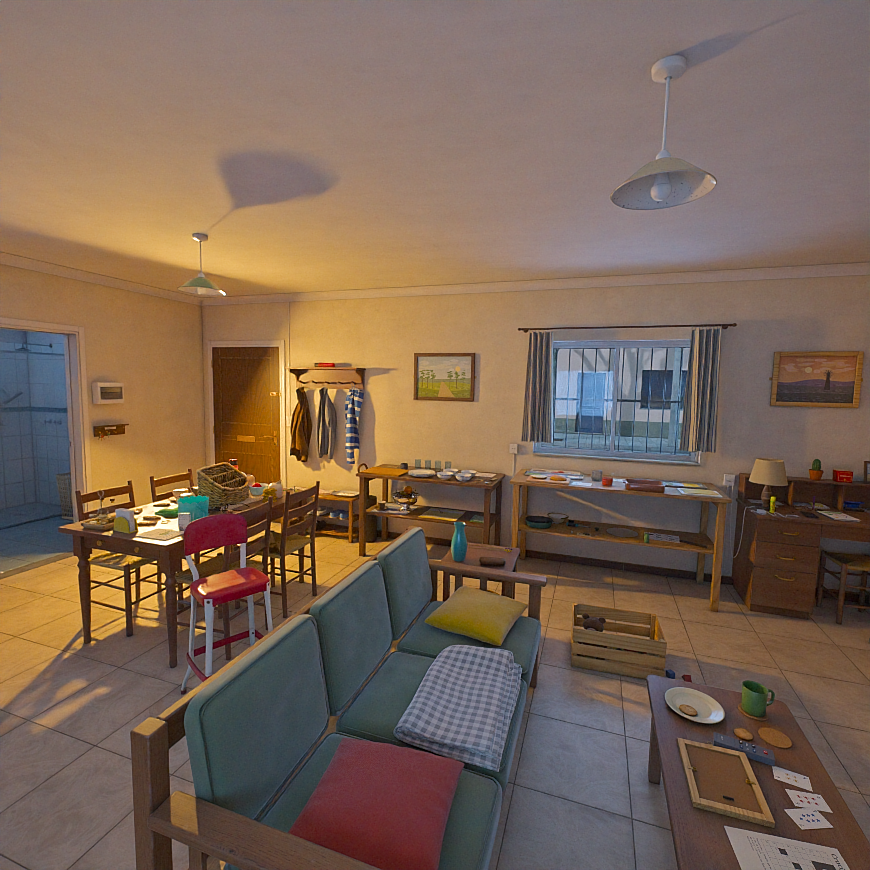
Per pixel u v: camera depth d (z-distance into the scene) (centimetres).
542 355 425.2
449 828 127.2
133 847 163.4
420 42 132.1
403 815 117.4
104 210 268.7
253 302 529.2
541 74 144.5
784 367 369.4
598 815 179.2
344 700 171.4
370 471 438.6
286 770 138.8
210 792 115.4
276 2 119.1
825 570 349.8
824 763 206.6
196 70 145.8
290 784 142.2
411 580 234.5
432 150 192.6
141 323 482.9
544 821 176.3
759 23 122.8
